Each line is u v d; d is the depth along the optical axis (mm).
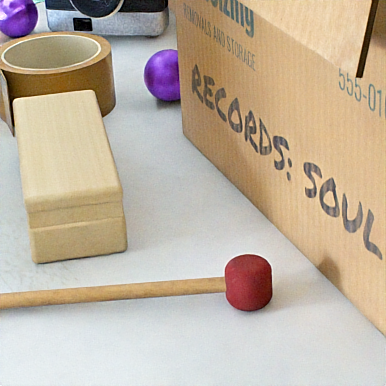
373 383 609
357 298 665
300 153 696
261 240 750
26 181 736
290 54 679
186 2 825
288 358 633
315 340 647
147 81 948
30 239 729
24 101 854
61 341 660
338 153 647
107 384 621
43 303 684
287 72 688
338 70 625
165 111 946
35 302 683
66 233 730
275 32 692
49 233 727
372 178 616
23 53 975
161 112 944
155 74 940
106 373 630
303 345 643
